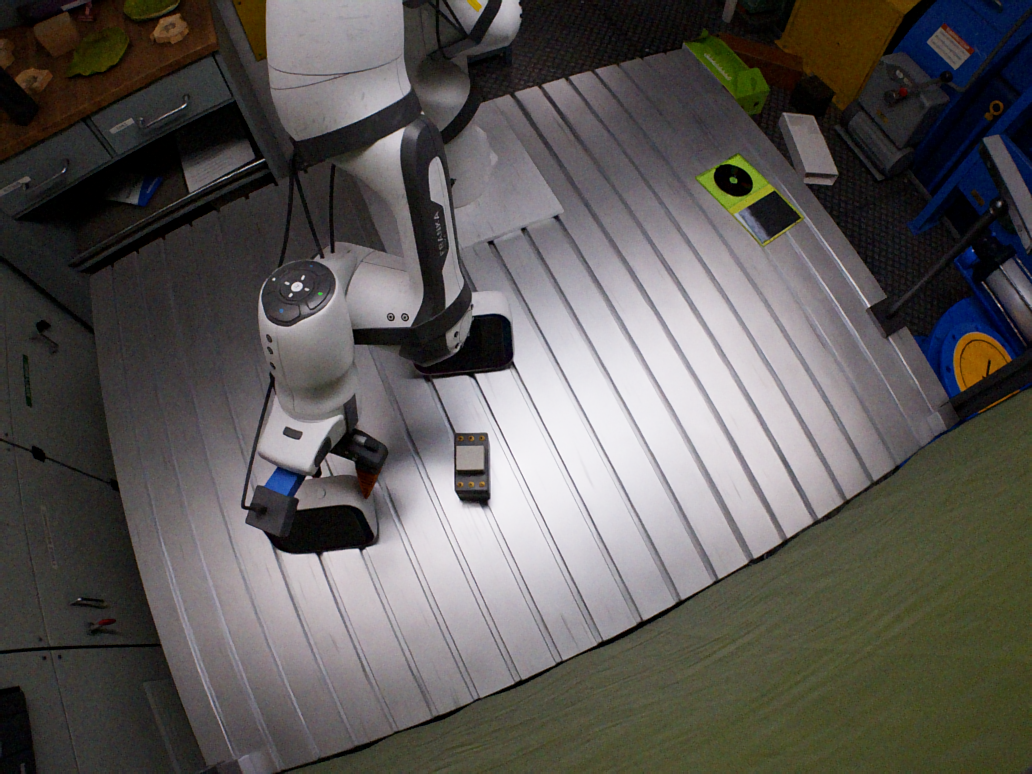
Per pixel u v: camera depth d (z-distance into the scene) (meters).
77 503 1.213
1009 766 0.108
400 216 0.489
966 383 1.372
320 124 0.421
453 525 0.820
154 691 1.159
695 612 0.653
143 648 1.215
